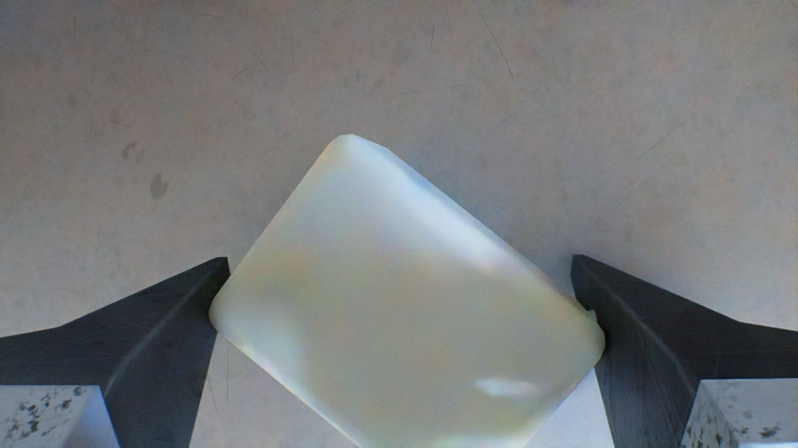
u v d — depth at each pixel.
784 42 0.144
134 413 0.091
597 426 0.156
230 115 0.161
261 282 0.121
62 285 0.169
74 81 0.165
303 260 0.120
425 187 0.121
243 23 0.159
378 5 0.154
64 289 0.169
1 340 0.095
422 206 0.117
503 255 0.118
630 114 0.149
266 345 0.122
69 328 0.100
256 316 0.122
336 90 0.157
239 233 0.163
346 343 0.120
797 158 0.146
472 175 0.155
